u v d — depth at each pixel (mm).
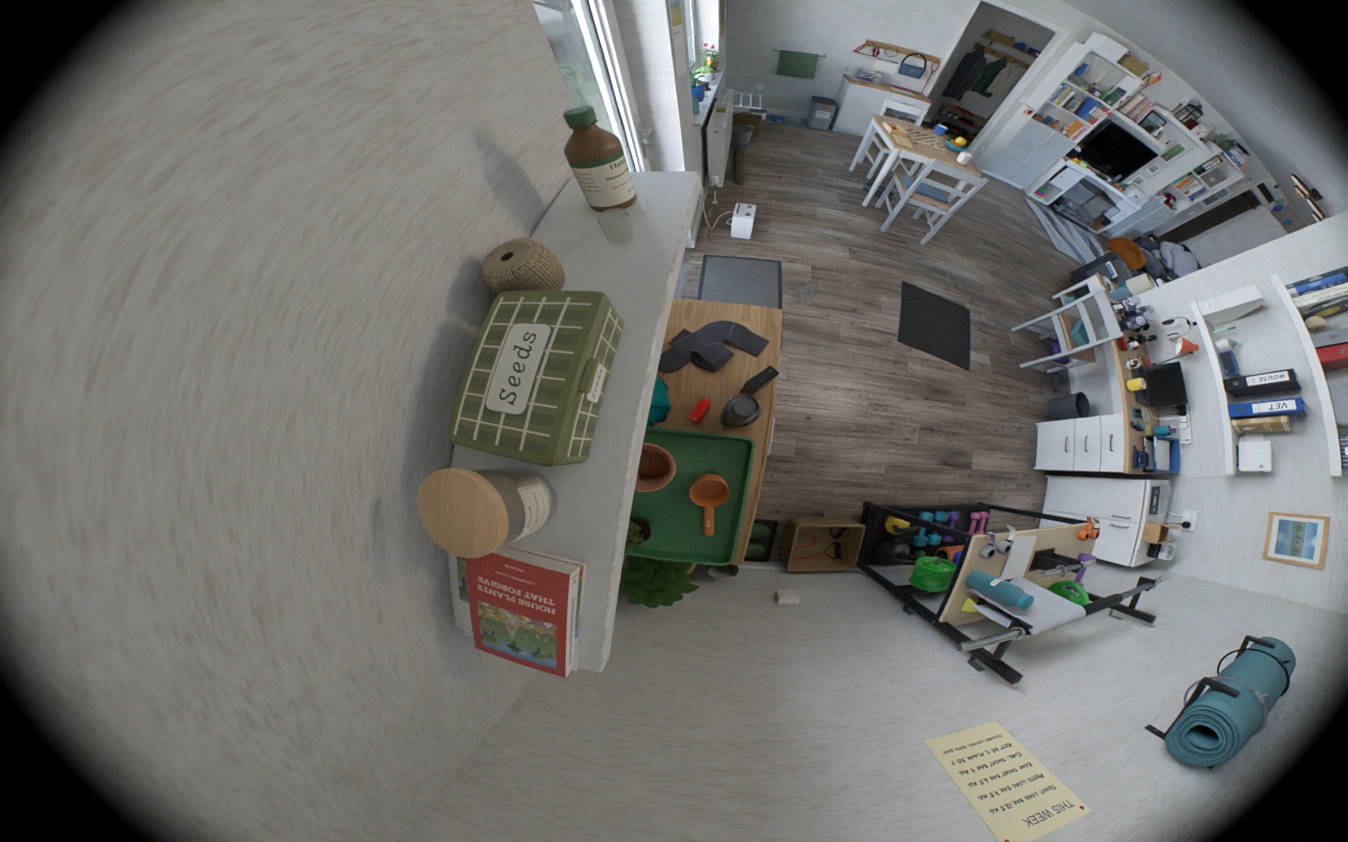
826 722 316
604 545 262
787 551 1368
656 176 336
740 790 159
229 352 67
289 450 112
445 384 272
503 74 129
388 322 185
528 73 151
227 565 54
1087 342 978
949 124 1900
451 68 85
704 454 771
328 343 135
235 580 55
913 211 1771
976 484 1417
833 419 1566
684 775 196
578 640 238
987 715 201
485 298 299
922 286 1652
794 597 987
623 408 282
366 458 181
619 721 331
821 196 1834
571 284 309
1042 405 1436
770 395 785
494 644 217
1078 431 1034
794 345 1646
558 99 222
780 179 1890
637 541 635
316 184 74
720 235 1806
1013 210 1735
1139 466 614
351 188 98
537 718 297
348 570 144
